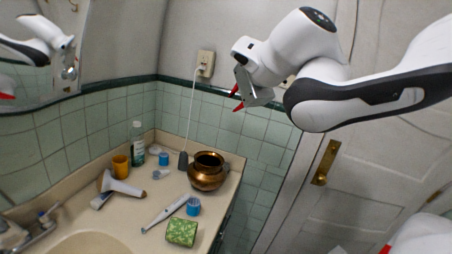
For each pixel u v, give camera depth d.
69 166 0.519
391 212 0.784
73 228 0.416
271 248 1.103
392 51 0.553
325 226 0.930
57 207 0.446
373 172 0.752
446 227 0.211
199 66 0.759
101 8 0.437
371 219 0.841
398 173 0.707
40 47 0.235
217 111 0.874
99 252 0.467
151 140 1.007
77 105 0.506
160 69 0.895
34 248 0.321
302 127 0.283
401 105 0.176
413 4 0.464
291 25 0.256
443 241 0.171
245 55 0.349
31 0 0.215
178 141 0.987
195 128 0.941
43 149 0.384
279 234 1.040
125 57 0.666
